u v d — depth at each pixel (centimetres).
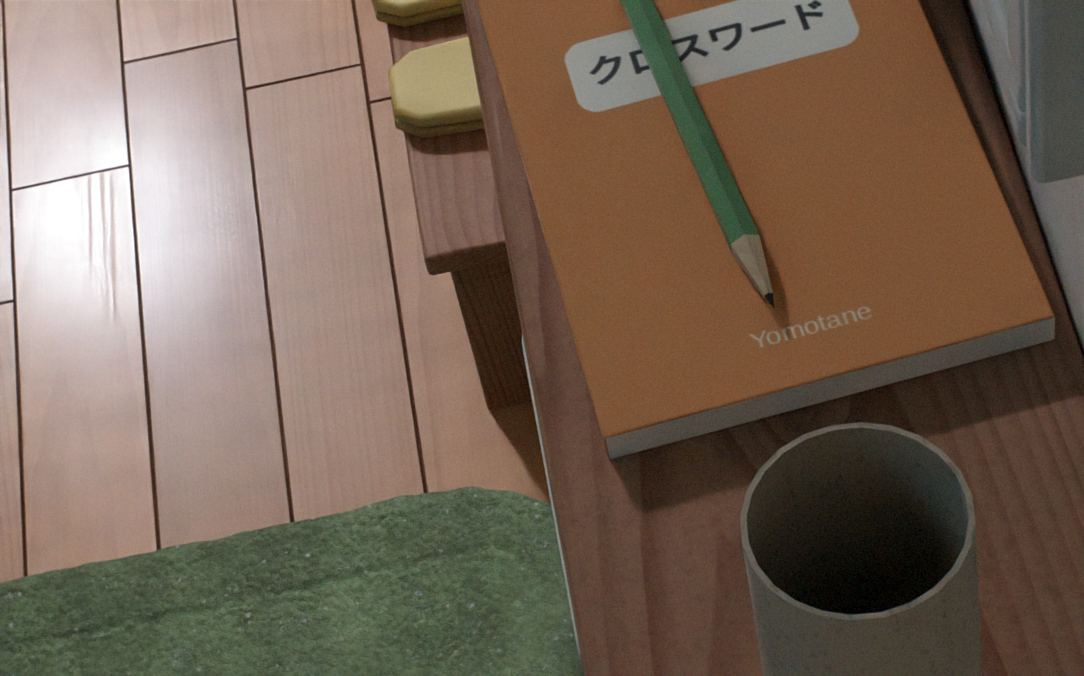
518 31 70.7
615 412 63.2
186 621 149.7
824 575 52.8
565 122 68.7
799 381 63.0
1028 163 40.7
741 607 60.7
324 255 164.8
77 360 162.9
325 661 146.8
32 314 165.5
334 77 173.3
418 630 147.1
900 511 51.1
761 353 63.6
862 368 63.0
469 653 145.8
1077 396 62.7
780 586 51.9
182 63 176.0
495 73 71.2
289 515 154.1
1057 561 60.2
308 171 169.0
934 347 63.0
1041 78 39.0
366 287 162.9
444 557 149.7
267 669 147.1
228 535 153.9
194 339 162.5
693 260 65.5
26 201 170.9
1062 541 60.5
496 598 147.6
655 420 62.9
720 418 63.2
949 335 63.1
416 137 147.7
